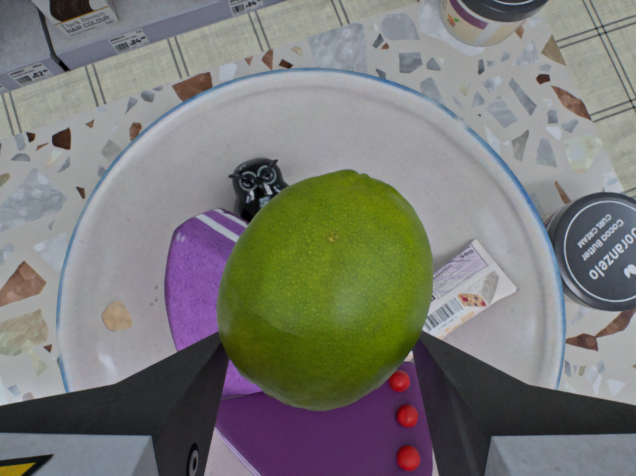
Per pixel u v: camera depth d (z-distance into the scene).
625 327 0.357
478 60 0.382
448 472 0.093
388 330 0.095
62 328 0.248
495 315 0.287
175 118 0.268
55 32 0.696
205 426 0.102
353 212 0.096
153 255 0.290
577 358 0.353
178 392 0.086
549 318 0.263
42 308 0.342
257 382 0.104
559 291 0.261
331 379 0.095
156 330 0.289
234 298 0.101
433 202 0.304
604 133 0.379
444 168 0.290
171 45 0.374
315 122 0.296
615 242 0.302
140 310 0.283
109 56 0.735
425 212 0.309
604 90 0.384
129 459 0.065
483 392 0.087
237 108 0.281
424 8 0.387
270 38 0.378
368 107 0.286
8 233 0.348
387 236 0.095
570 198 0.369
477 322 0.294
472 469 0.078
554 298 0.262
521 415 0.077
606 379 0.351
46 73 0.718
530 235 0.269
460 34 0.373
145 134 0.265
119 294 0.274
